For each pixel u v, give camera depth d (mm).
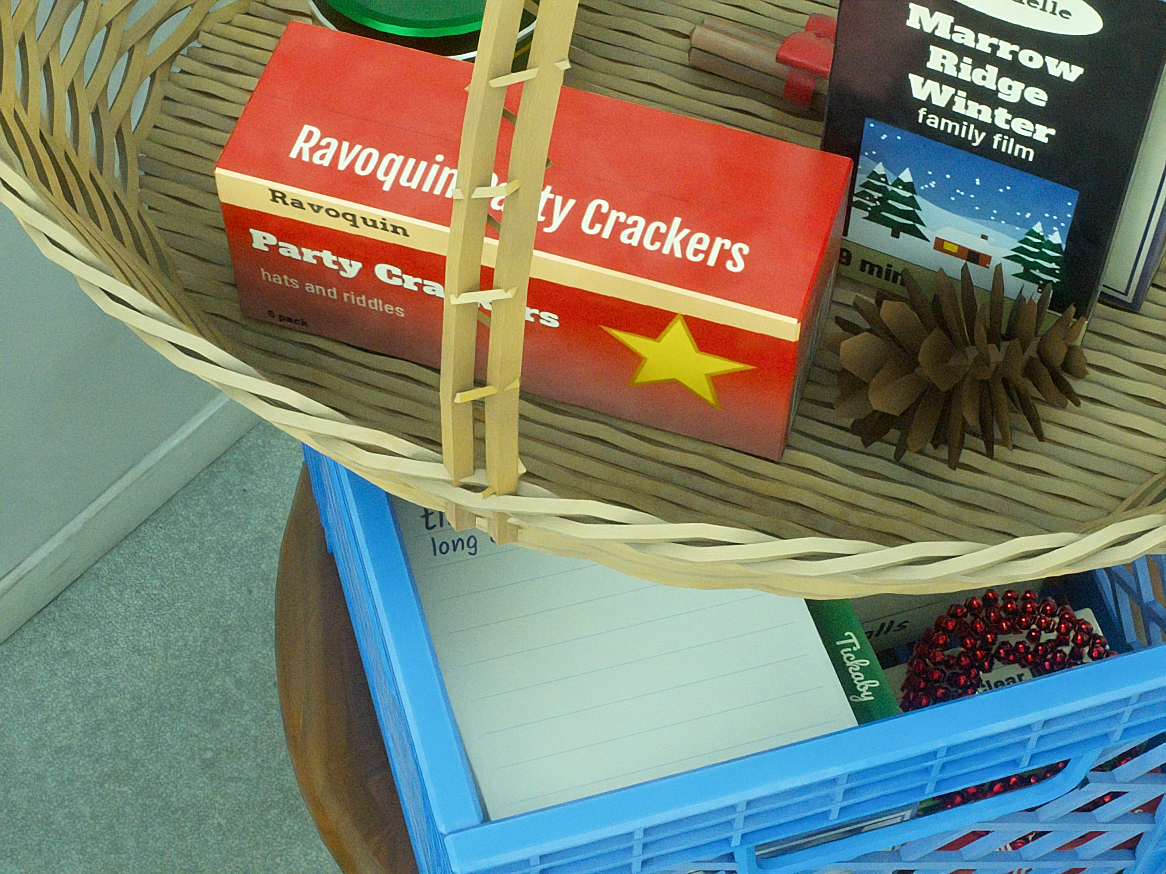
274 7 960
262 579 1667
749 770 793
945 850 987
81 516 1630
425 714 803
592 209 793
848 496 839
